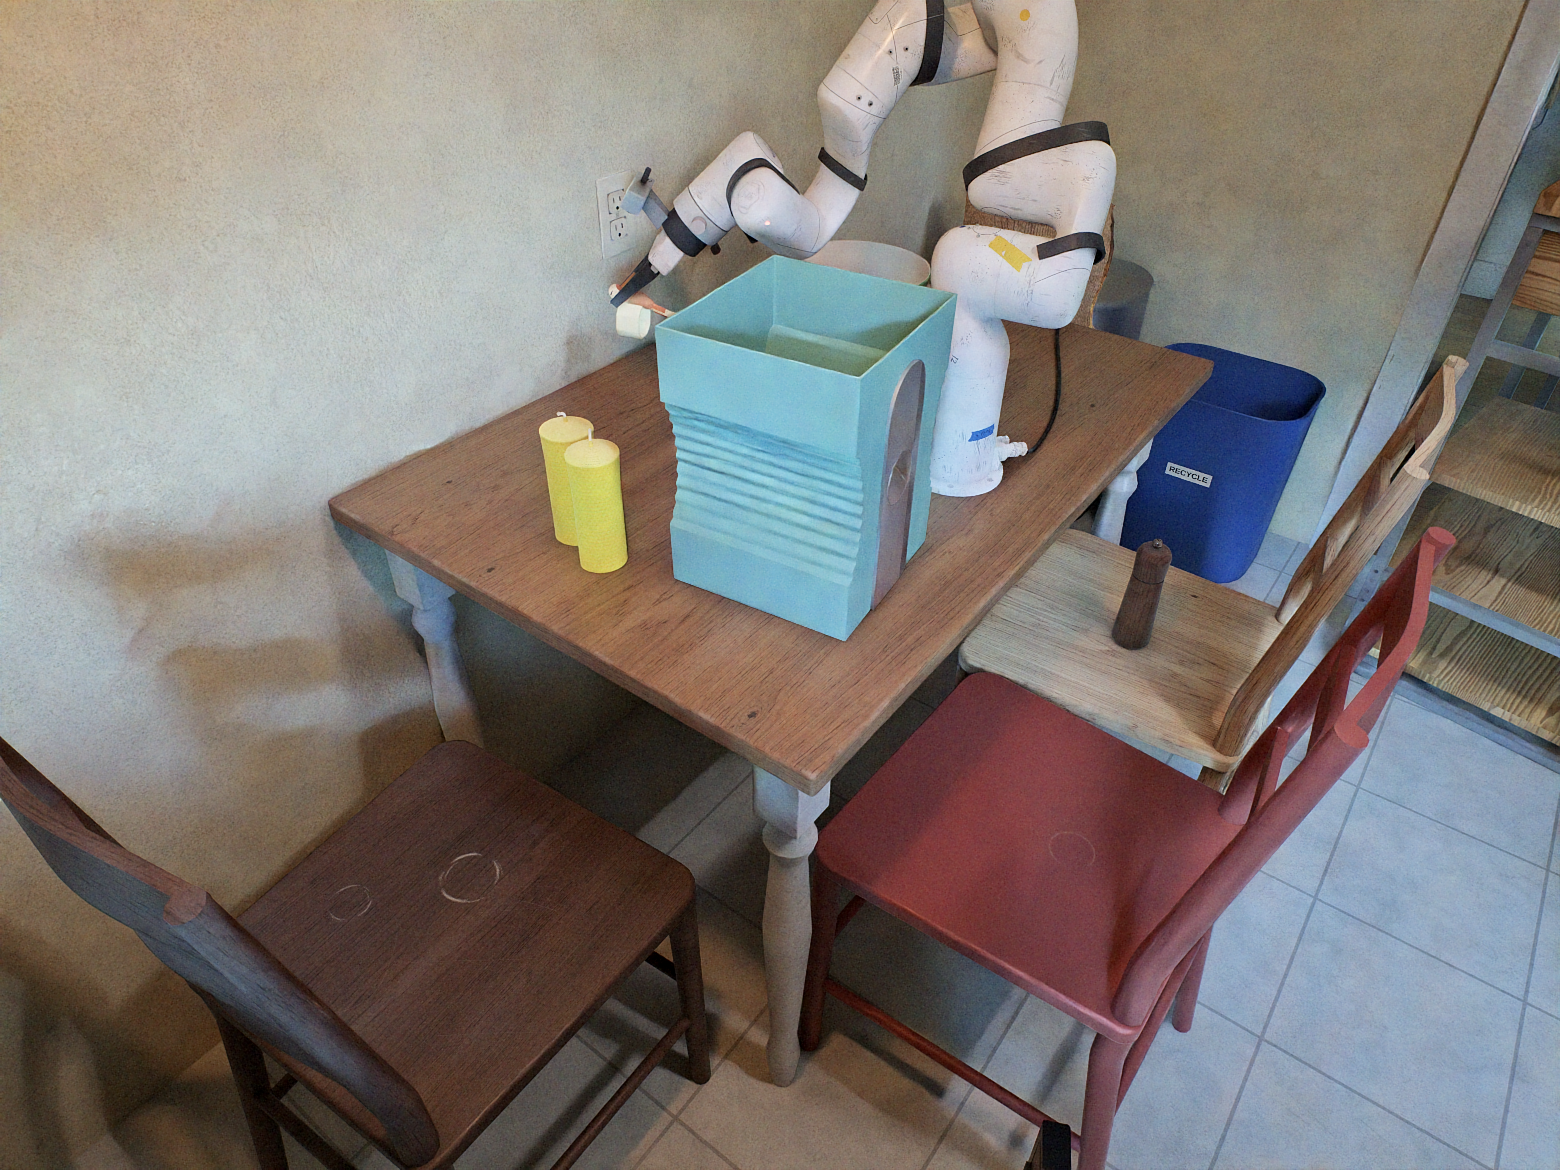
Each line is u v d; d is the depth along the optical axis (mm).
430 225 1244
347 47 1083
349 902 1139
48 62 881
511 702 1711
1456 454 1930
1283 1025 1513
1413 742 1981
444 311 1308
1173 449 2257
